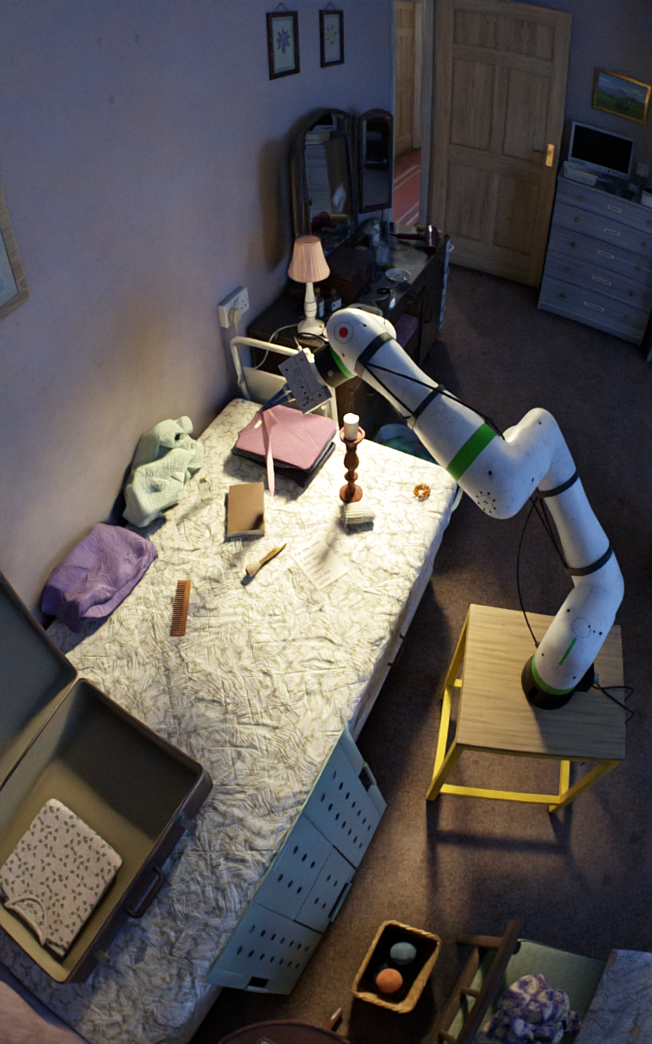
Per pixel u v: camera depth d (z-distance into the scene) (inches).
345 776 52.35
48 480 53.90
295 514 66.65
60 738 47.39
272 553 62.36
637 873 54.35
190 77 49.79
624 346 129.36
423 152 136.56
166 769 47.12
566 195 113.29
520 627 55.80
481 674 52.74
